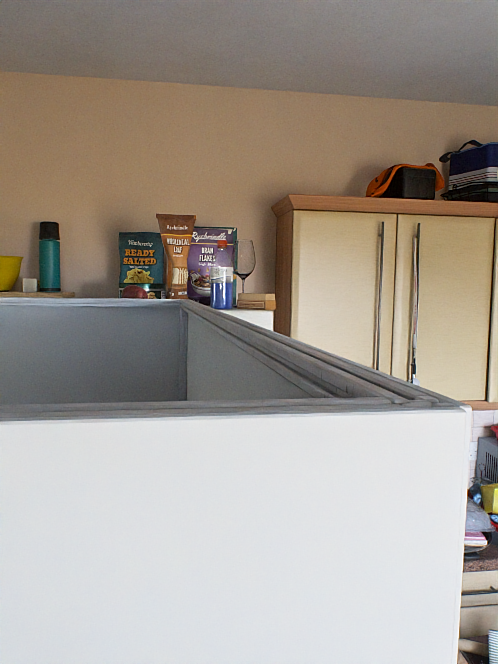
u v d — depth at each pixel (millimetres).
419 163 2406
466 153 2255
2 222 2181
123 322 1390
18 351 1350
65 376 1376
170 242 1757
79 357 1378
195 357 1194
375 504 194
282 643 193
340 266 2068
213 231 1978
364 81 2168
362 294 2090
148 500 179
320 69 2056
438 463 197
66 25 1735
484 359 2190
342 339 2095
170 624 184
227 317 706
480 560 1921
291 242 2058
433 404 208
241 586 188
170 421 178
